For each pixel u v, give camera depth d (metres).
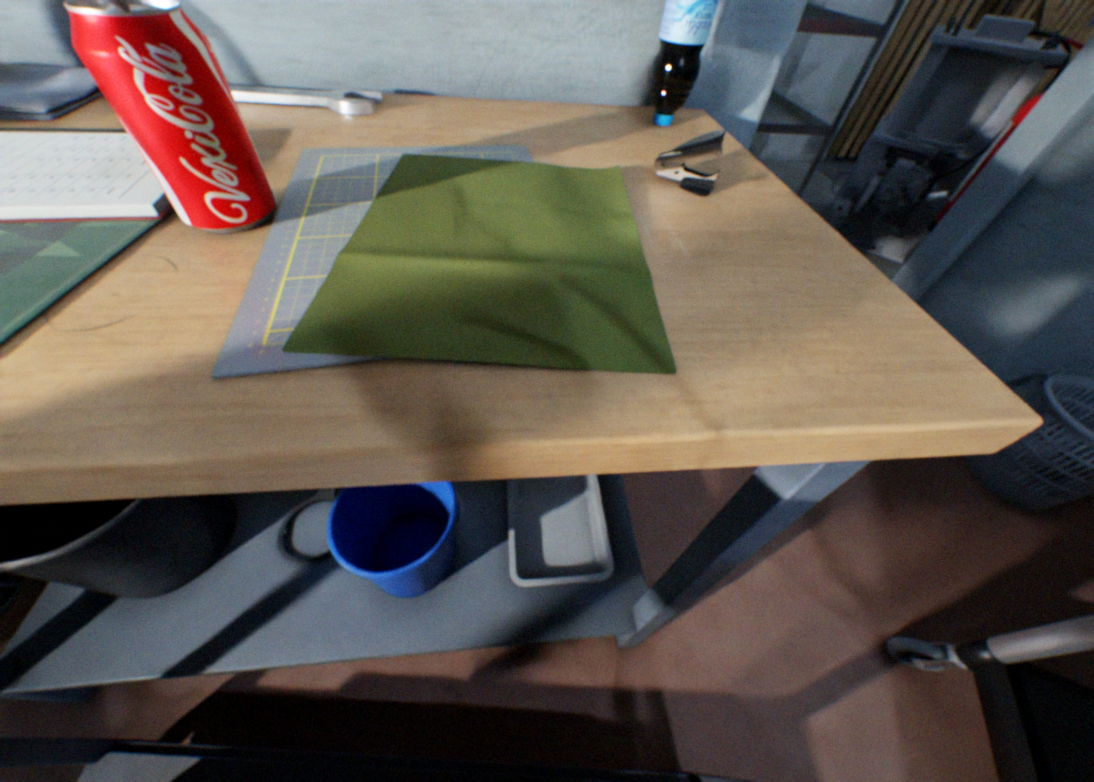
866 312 0.282
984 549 1.094
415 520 0.863
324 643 0.713
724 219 0.361
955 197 1.329
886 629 0.949
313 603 0.753
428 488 0.796
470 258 0.284
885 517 1.137
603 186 0.387
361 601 0.760
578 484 0.942
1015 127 1.169
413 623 0.742
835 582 1.012
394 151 0.407
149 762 0.624
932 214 1.915
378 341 0.228
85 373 0.204
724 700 0.841
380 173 0.372
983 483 1.225
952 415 0.223
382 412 0.200
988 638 0.767
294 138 0.420
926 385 0.237
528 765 0.661
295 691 0.806
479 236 0.309
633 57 0.548
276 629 0.722
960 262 1.238
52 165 0.322
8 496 0.186
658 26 0.526
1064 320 1.031
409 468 0.199
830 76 2.607
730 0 0.514
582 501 0.915
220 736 0.757
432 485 0.781
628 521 0.895
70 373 0.204
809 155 2.964
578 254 0.301
